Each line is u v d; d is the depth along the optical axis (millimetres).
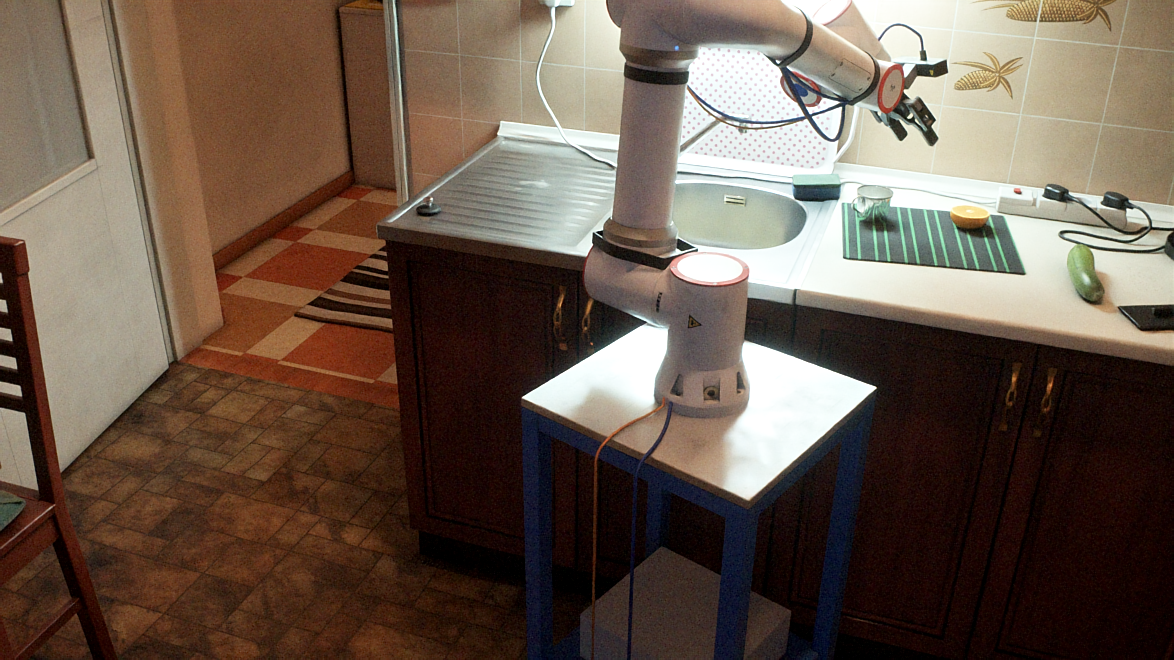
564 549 2322
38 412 1890
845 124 2291
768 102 2309
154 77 3003
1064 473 1863
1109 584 1927
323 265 3935
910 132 2252
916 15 2146
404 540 2581
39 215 2606
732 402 1639
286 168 4205
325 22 4282
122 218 2953
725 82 2324
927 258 1952
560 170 2361
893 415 1925
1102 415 1794
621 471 2185
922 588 2066
